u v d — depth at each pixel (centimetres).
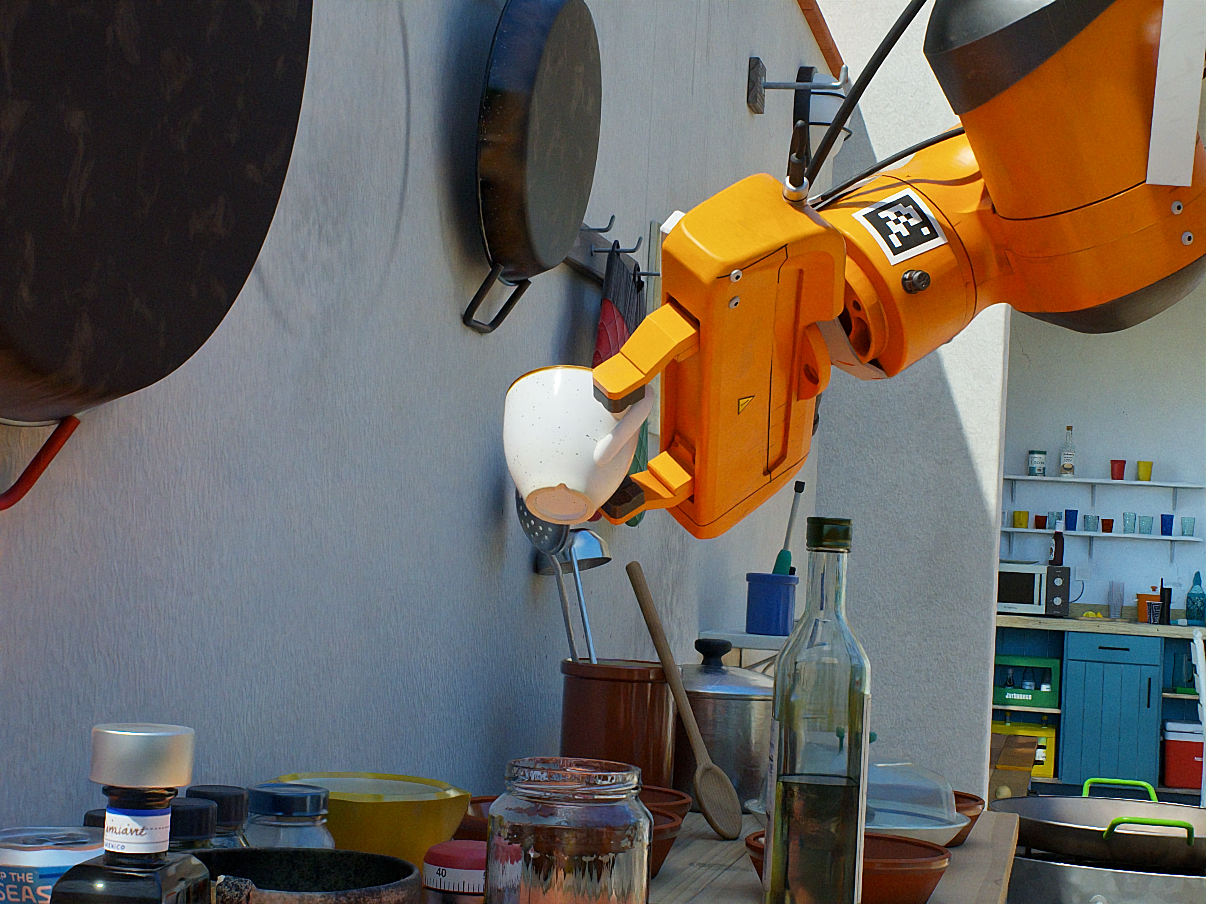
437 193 180.1
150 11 105.2
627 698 199.0
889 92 452.5
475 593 197.0
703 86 300.2
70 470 116.7
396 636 174.4
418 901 105.2
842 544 139.6
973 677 440.3
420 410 178.1
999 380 443.0
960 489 443.5
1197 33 85.3
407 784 147.9
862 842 137.5
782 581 318.0
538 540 199.8
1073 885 243.4
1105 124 87.0
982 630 440.5
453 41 182.6
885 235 93.7
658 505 96.0
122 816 78.9
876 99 453.0
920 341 95.1
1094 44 86.1
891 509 446.6
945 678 441.7
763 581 318.2
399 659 175.5
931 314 94.5
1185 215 88.9
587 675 199.7
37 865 90.4
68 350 100.5
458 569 191.2
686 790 212.0
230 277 118.3
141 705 127.0
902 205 94.8
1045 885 245.3
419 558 179.6
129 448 123.8
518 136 179.2
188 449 132.0
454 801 141.2
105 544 121.3
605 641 253.1
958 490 443.5
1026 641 1084.6
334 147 155.1
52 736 116.0
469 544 194.3
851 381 450.4
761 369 92.4
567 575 232.5
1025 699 1037.1
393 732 174.8
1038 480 1078.0
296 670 152.2
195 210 112.8
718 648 220.2
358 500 163.7
